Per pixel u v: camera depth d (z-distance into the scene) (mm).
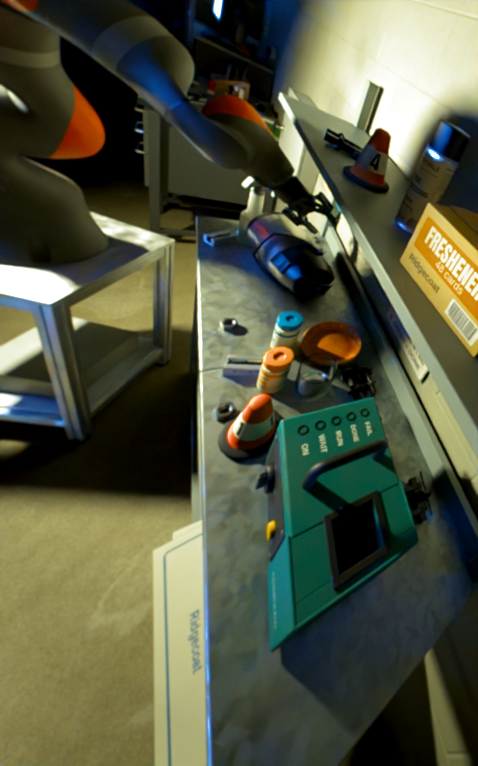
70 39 486
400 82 882
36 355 933
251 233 867
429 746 701
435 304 380
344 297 987
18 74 542
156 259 962
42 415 910
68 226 750
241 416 512
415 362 773
